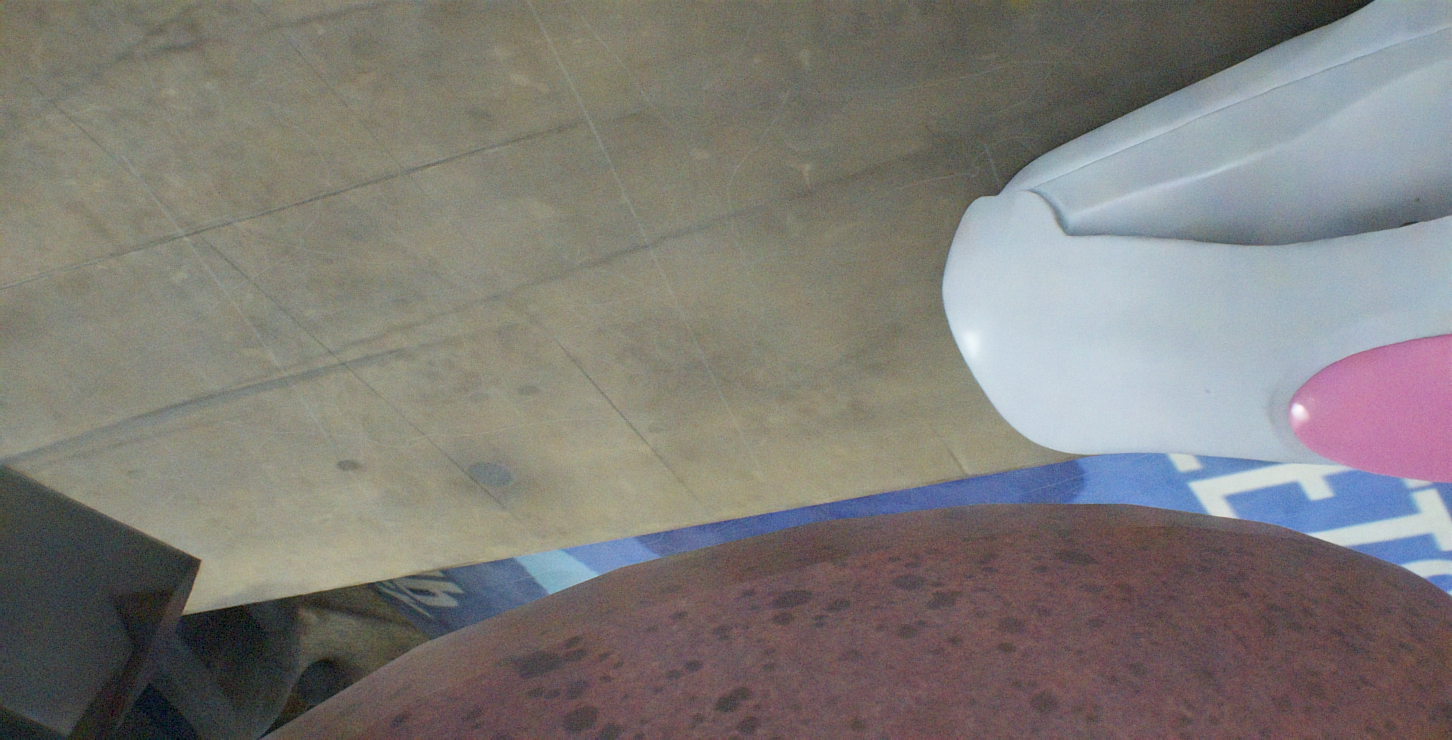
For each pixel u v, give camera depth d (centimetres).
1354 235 23.5
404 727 8.1
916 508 69.5
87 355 36.7
